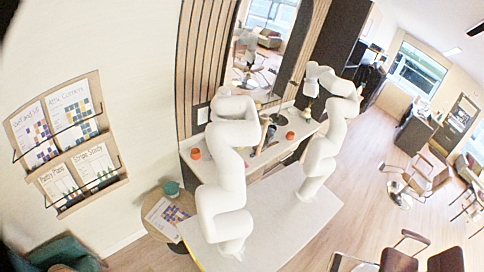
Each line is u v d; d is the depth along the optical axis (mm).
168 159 1059
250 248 747
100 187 634
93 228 694
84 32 297
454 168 4367
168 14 548
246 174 1100
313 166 826
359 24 1221
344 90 830
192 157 1023
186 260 1188
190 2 564
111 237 870
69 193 428
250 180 1255
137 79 620
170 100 840
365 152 3213
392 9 2778
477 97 3274
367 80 2985
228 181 495
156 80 706
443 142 4573
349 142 3298
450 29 1710
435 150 4766
